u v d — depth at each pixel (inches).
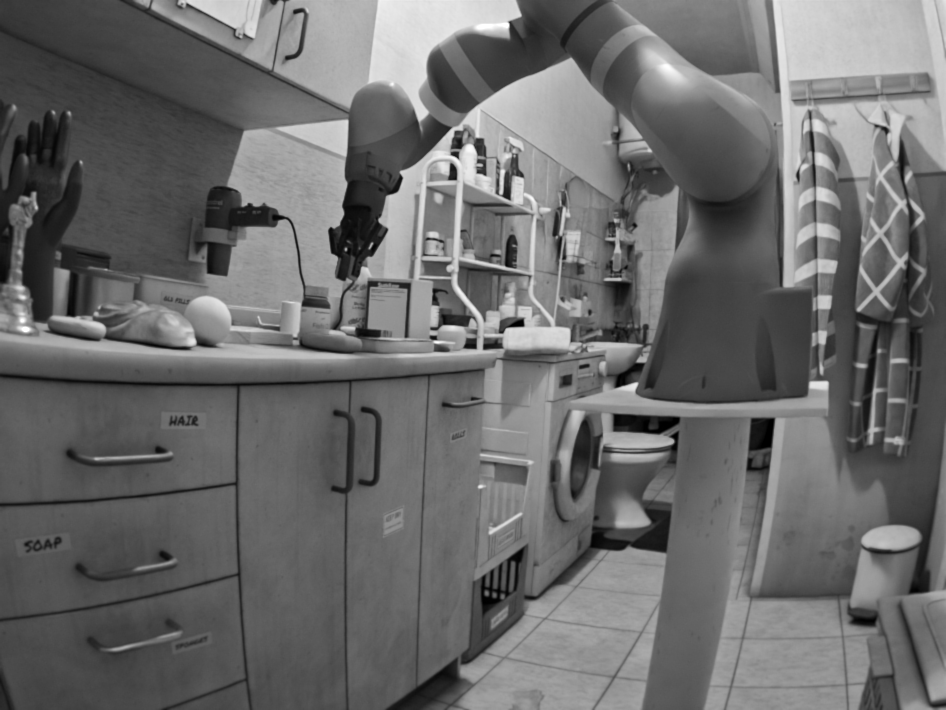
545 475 73.96
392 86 48.51
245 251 61.99
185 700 22.18
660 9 160.98
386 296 57.82
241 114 57.24
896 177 67.53
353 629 35.85
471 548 51.92
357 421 39.77
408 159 49.98
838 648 46.32
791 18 82.89
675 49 184.23
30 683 14.94
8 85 39.22
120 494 23.08
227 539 28.25
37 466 19.58
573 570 80.81
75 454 20.89
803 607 59.06
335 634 34.14
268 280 64.58
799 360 30.59
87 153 46.02
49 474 20.01
